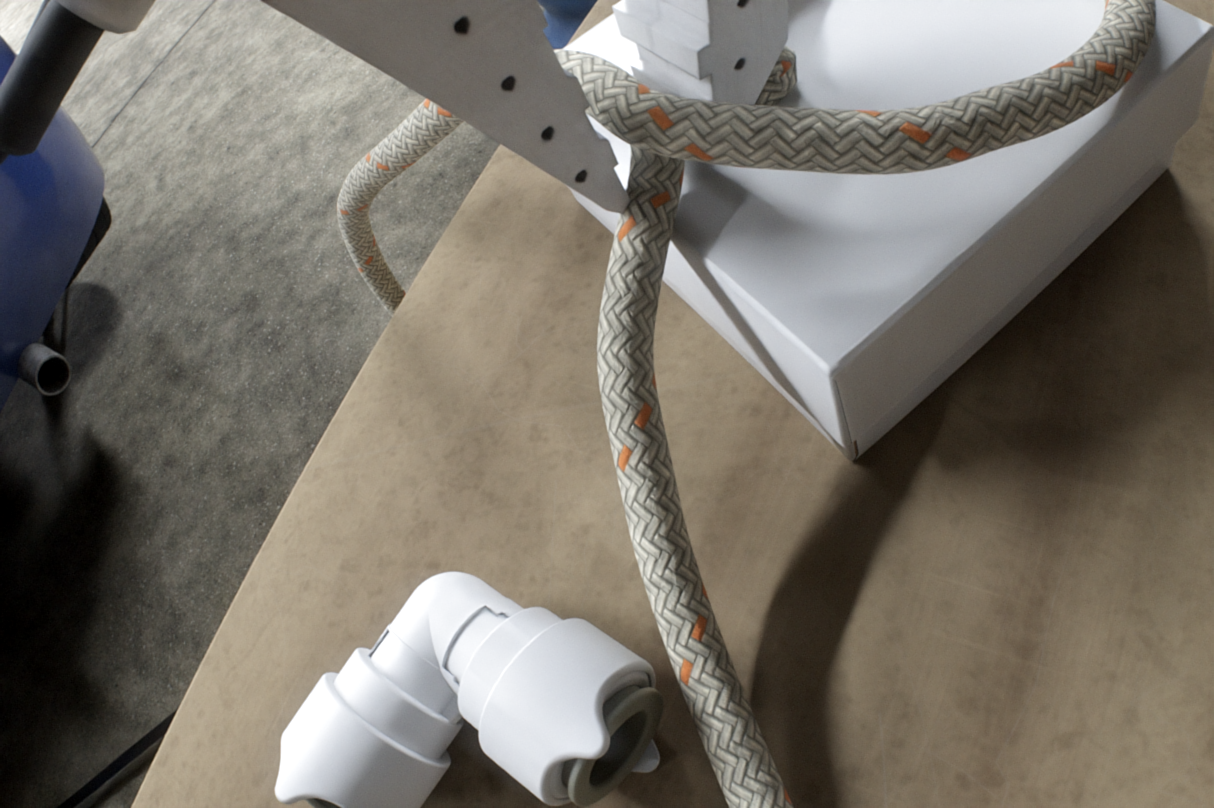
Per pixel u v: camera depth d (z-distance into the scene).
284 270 1.530
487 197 0.189
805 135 0.096
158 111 2.154
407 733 0.112
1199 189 0.128
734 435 0.138
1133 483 0.111
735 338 0.131
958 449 0.124
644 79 0.117
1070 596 0.107
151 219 1.844
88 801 1.085
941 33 0.122
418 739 0.113
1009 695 0.104
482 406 0.159
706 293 0.127
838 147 0.096
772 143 0.098
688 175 0.124
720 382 0.144
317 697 0.114
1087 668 0.102
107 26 0.061
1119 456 0.114
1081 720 0.099
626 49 0.145
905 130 0.094
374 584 0.148
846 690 0.113
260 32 2.146
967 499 0.120
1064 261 0.128
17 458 1.598
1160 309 0.122
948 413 0.127
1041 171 0.103
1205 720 0.092
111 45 2.670
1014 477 0.118
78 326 1.745
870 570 0.120
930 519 0.120
